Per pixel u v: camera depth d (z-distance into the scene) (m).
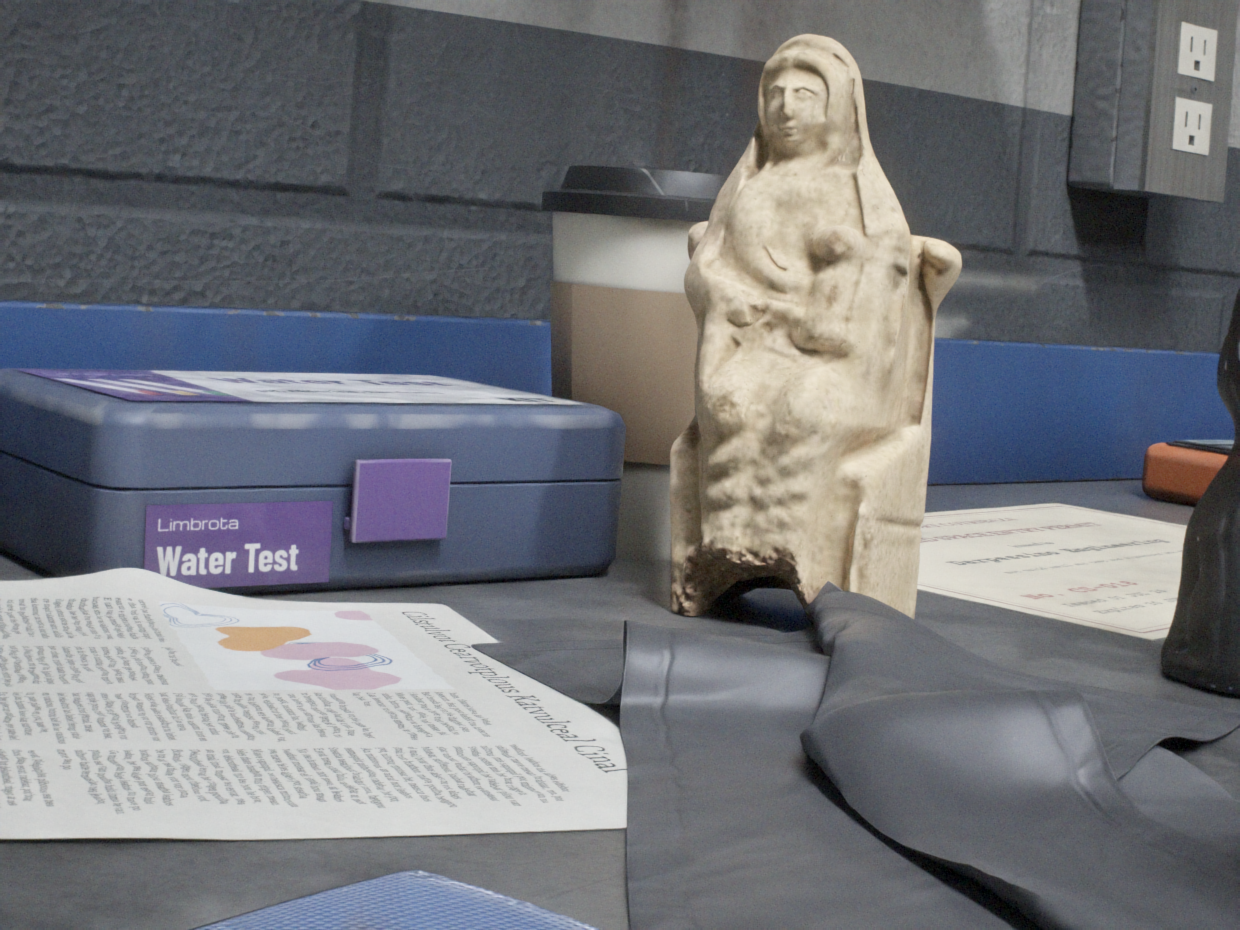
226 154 0.747
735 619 0.598
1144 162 1.015
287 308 0.773
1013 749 0.404
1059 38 1.041
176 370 0.726
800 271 0.580
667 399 0.684
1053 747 0.406
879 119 0.963
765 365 0.579
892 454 0.584
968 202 1.011
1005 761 0.402
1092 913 0.315
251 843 0.347
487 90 0.817
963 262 1.014
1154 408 1.105
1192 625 0.544
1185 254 1.136
